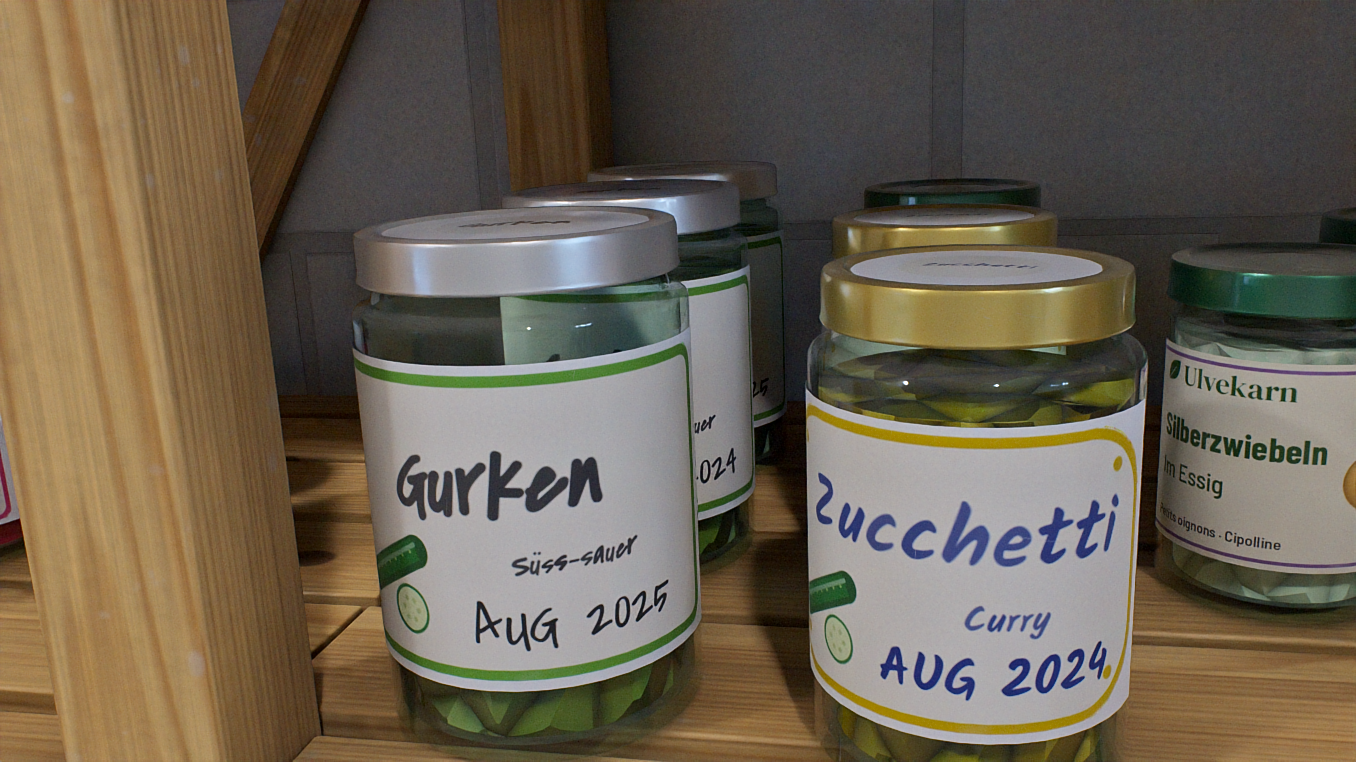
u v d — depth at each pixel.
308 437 0.607
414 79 0.652
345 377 0.706
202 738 0.278
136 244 0.249
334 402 0.675
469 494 0.279
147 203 0.250
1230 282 0.343
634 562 0.293
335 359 0.704
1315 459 0.341
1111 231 0.602
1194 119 0.580
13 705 0.353
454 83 0.648
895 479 0.255
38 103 0.245
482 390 0.272
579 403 0.276
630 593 0.294
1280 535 0.349
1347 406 0.336
